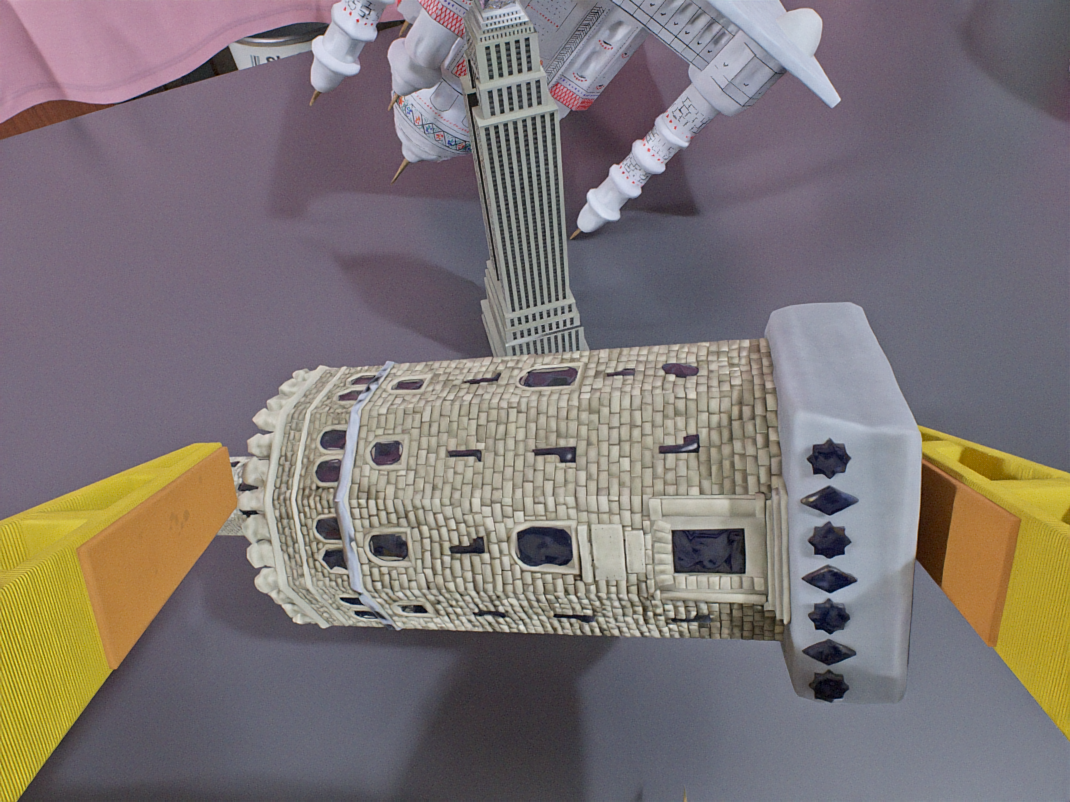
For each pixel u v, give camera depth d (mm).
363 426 110
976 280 253
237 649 198
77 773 181
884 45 350
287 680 191
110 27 364
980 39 347
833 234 273
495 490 100
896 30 358
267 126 358
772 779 167
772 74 222
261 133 354
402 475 105
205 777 178
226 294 285
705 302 259
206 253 302
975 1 369
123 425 250
